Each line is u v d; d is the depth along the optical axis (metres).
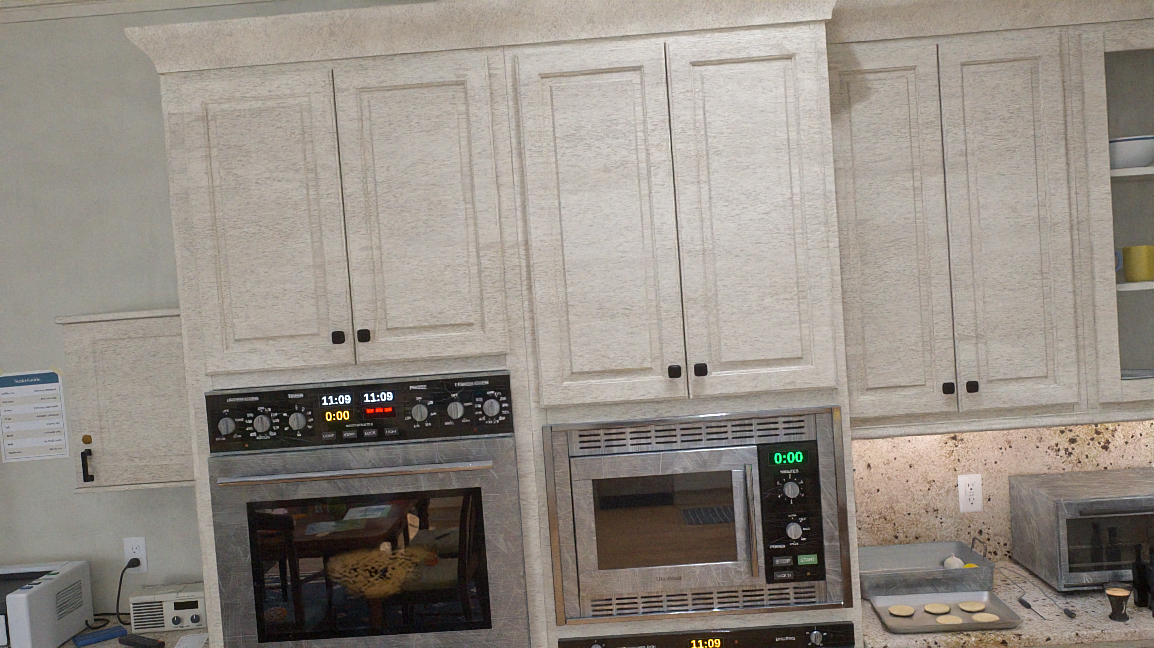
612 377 2.510
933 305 2.744
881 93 2.726
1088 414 2.761
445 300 2.504
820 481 2.495
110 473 2.969
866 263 2.746
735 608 2.505
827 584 2.505
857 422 2.785
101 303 3.172
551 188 2.494
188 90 2.500
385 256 2.504
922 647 2.489
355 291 2.509
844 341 2.498
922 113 2.723
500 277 2.497
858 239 2.745
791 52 2.452
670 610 2.550
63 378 3.186
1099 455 3.077
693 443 2.502
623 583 2.504
